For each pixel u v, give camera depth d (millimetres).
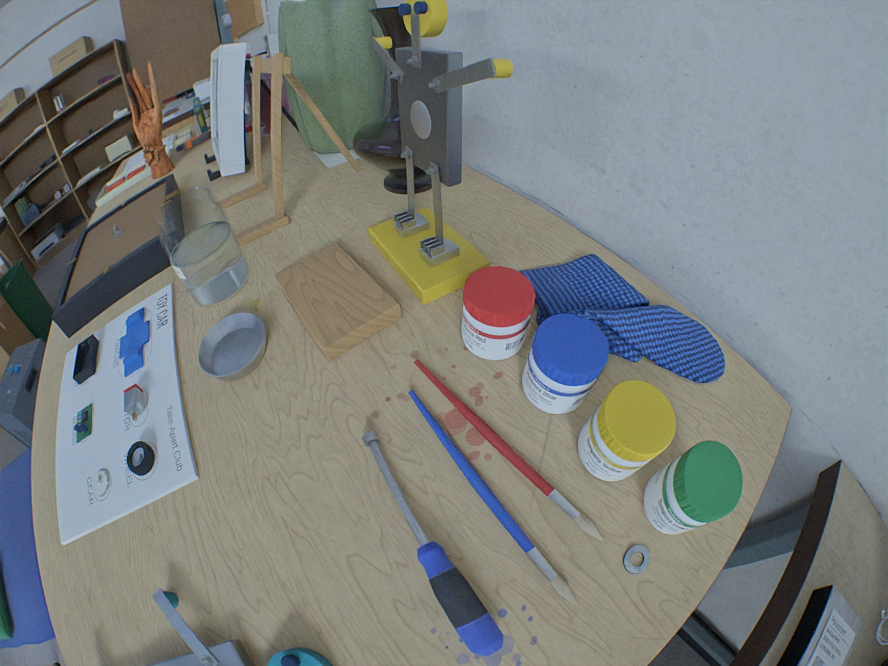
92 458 196
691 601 140
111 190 656
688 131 230
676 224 292
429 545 177
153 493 189
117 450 207
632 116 270
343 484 215
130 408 223
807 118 124
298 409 252
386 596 166
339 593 166
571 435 235
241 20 1147
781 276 209
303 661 123
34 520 135
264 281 348
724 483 148
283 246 387
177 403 244
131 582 139
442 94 215
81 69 1326
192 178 583
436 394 261
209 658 108
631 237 349
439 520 200
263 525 191
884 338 116
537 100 353
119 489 184
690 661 452
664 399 190
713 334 290
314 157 566
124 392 232
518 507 204
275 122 322
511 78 361
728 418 229
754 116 167
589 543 183
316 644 140
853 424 157
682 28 171
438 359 281
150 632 116
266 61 330
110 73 1608
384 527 197
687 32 170
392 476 212
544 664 131
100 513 165
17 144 1157
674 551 168
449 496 210
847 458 163
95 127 1834
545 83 329
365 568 178
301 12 346
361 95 482
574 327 230
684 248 296
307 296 305
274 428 241
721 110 190
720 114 193
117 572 140
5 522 462
